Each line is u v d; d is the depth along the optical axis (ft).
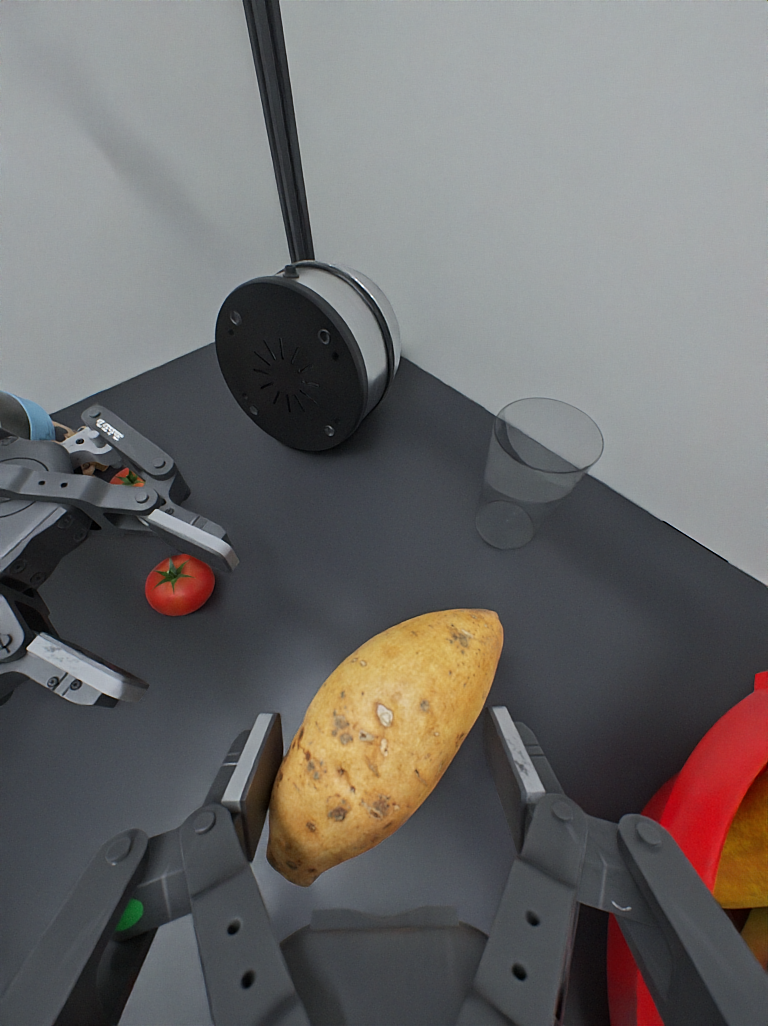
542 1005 0.206
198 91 1.448
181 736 1.040
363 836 0.387
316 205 1.831
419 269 1.592
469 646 0.445
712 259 0.924
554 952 0.227
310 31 1.356
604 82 0.890
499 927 0.239
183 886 0.309
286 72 1.511
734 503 1.197
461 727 0.418
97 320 1.671
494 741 0.434
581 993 0.780
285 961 0.241
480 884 0.872
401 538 1.380
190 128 1.496
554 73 0.945
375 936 0.252
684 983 0.240
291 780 0.405
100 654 1.162
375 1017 0.217
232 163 1.652
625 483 1.442
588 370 1.303
